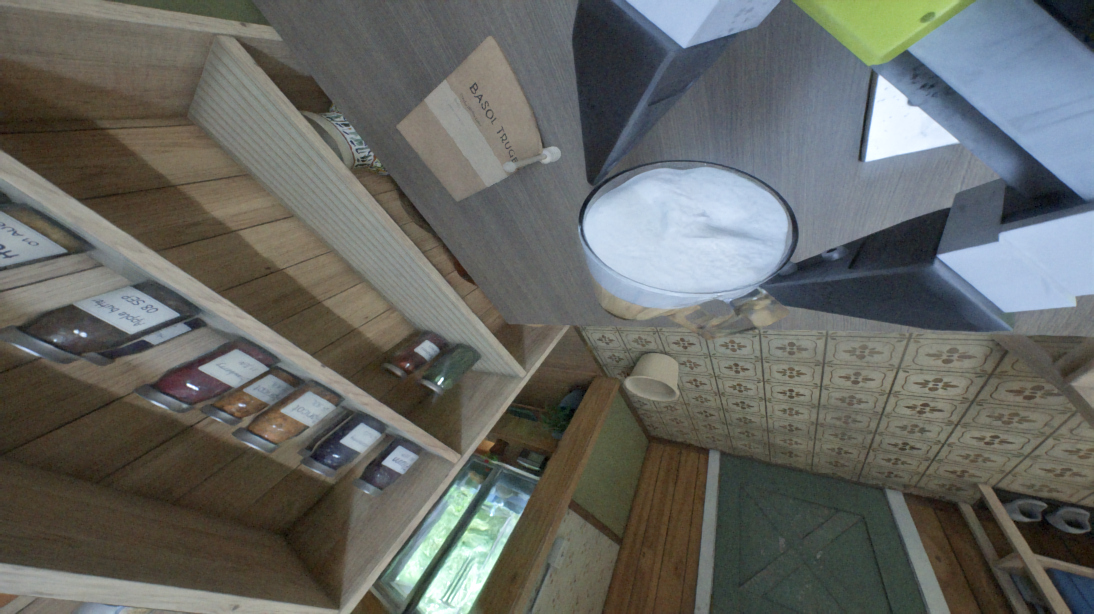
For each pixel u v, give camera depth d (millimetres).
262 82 434
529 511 1489
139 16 346
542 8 272
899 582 1520
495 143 383
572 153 359
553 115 336
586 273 497
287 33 389
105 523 386
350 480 712
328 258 735
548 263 514
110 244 323
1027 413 1136
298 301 682
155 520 448
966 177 246
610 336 1810
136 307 355
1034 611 1331
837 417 1557
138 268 358
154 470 508
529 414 3002
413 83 372
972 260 60
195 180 567
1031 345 711
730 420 1976
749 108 267
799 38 227
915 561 1556
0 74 351
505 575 1278
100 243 331
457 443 712
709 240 103
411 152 453
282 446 643
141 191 516
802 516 1876
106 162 489
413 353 804
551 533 1390
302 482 667
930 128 228
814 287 88
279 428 456
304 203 625
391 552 533
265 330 420
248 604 389
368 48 362
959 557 1531
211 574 396
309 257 704
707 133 293
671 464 2401
